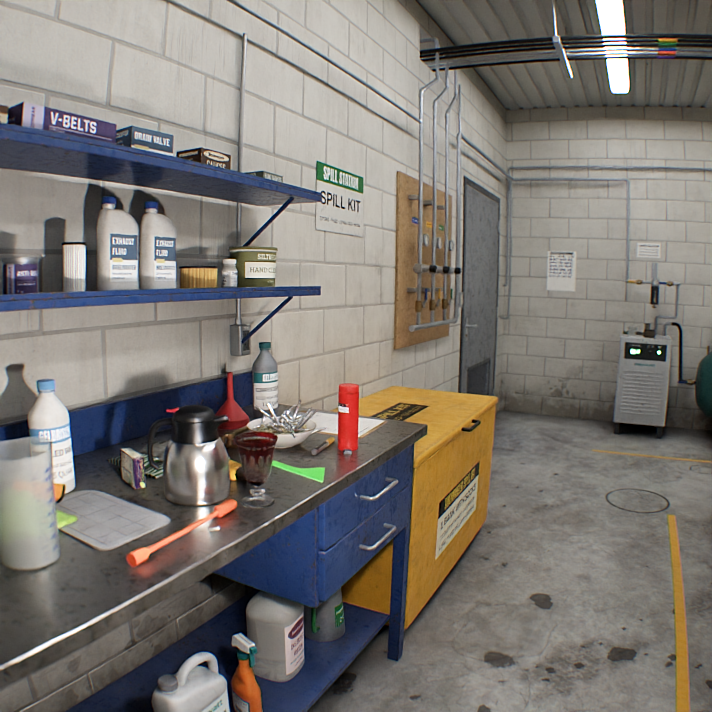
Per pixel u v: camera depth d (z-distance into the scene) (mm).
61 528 956
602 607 2175
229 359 2007
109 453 1432
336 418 1878
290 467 1381
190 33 1670
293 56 2195
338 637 1747
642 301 5211
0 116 928
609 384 5448
